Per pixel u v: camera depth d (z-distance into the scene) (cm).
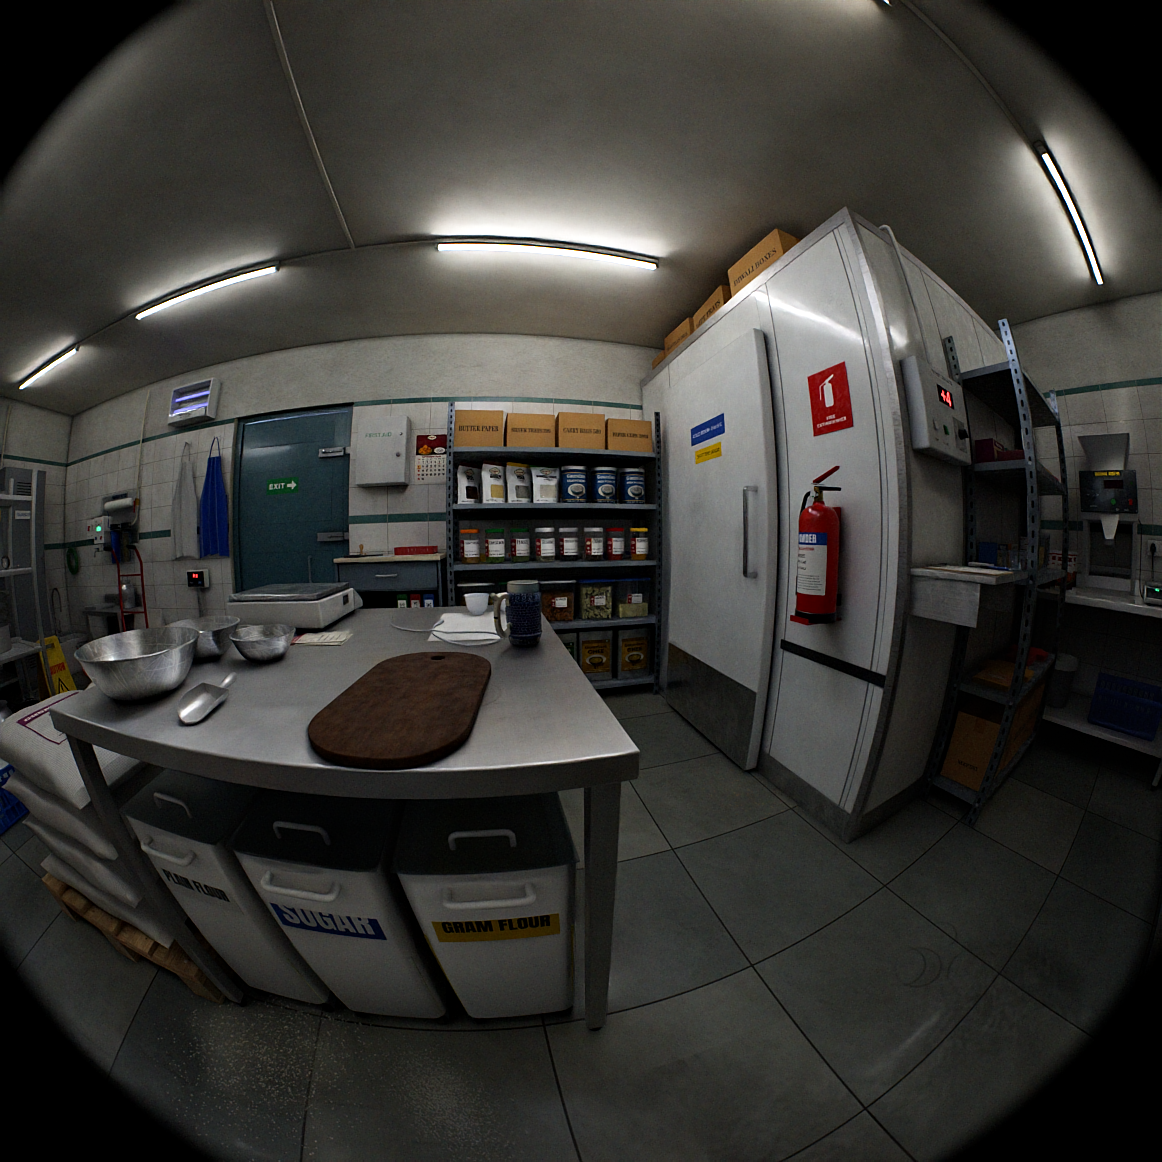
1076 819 46.4
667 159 100.3
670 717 226.0
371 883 39.7
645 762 177.3
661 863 109.2
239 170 60.3
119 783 37.1
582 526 288.6
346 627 95.6
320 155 73.4
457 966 43.9
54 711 19.8
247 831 40.4
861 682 107.7
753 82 53.4
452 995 56.1
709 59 47.8
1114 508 68.1
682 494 220.2
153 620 188.6
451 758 38.3
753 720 156.1
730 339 170.3
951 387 86.9
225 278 119.0
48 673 72.3
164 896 28.5
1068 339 83.5
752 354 145.0
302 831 57.9
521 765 37.9
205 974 26.8
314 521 249.4
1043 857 45.1
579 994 59.9
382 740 38.0
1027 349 118.9
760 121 70.8
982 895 49.9
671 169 105.9
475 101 68.5
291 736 37.6
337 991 39.0
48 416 114.1
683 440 214.7
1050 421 89.6
